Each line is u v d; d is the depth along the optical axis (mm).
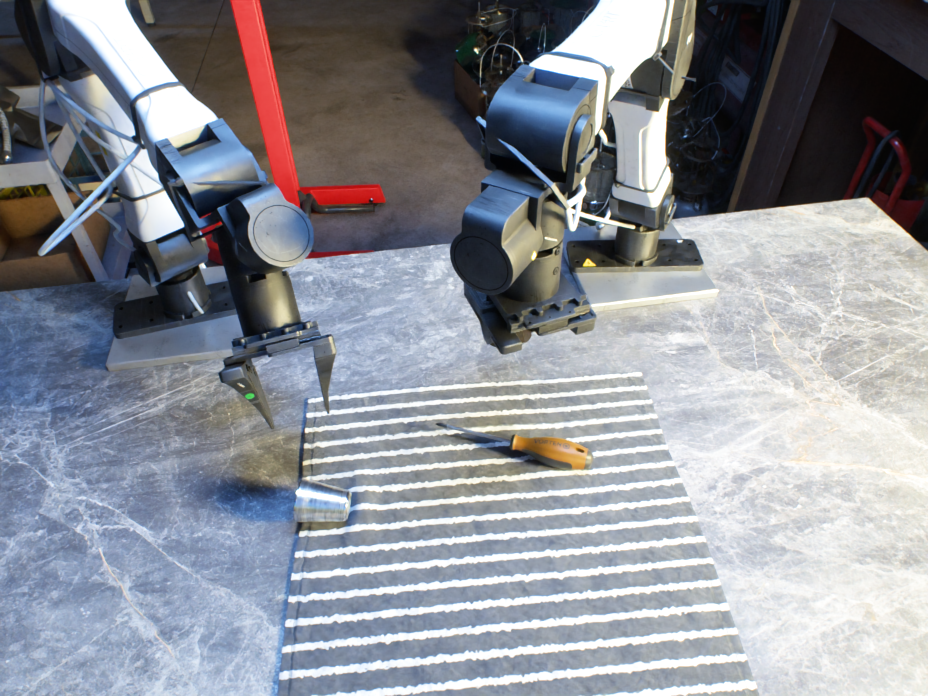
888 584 672
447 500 745
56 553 708
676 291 979
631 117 753
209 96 3324
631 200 905
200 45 3806
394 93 3325
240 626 650
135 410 848
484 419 827
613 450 791
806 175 2196
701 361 896
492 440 803
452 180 2728
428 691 603
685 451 791
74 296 1010
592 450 791
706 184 2386
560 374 882
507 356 908
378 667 618
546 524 722
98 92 720
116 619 656
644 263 1003
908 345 913
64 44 651
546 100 504
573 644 631
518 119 508
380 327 952
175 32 3955
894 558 692
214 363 905
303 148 2935
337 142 2971
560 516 728
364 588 673
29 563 700
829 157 2160
